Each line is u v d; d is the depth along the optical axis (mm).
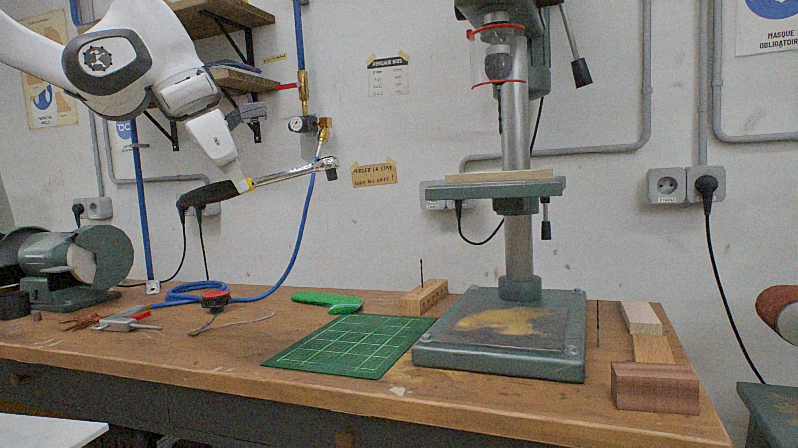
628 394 572
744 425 1034
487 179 741
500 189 693
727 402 1041
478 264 1217
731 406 1039
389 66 1243
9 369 1060
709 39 975
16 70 1817
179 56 687
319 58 1319
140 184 1571
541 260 1156
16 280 1301
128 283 1537
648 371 579
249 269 1502
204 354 851
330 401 687
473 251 1218
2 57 683
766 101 951
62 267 1159
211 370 775
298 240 1224
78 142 1733
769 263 982
